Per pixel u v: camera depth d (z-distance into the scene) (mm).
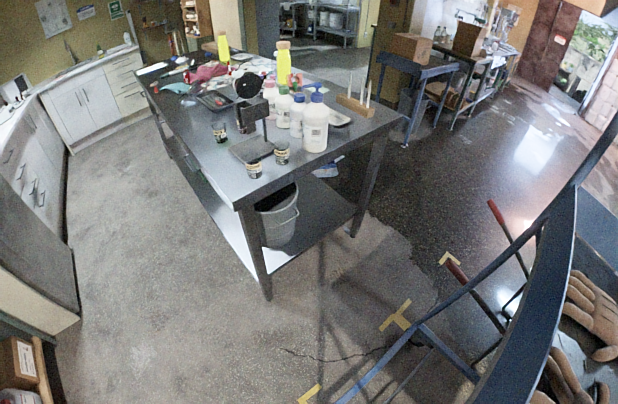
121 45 2125
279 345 1104
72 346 968
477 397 188
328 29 4991
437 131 2444
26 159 1169
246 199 614
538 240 419
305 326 1171
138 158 2104
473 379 784
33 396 574
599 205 275
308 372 1017
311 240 1262
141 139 2331
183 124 848
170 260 1405
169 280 1316
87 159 2144
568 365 169
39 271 873
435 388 919
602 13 113
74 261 1344
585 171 279
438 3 2088
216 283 1320
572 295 235
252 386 966
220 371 1005
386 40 2182
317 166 729
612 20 106
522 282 1252
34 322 844
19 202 906
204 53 1577
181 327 1138
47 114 1798
